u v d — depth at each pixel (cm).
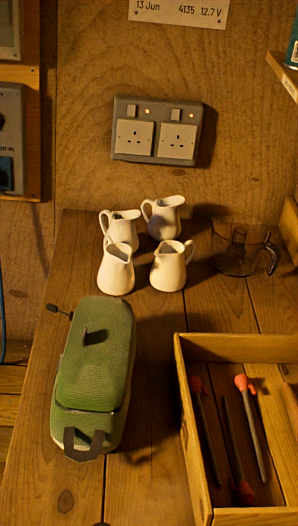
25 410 90.6
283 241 143.1
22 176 133.5
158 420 91.6
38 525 75.0
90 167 139.9
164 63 126.2
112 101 130.8
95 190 143.4
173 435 89.4
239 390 97.7
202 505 73.4
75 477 81.5
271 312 118.3
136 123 128.7
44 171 140.3
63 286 118.5
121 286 116.3
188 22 121.3
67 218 141.8
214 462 83.8
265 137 136.3
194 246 123.8
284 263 134.6
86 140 135.9
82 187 142.9
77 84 128.5
